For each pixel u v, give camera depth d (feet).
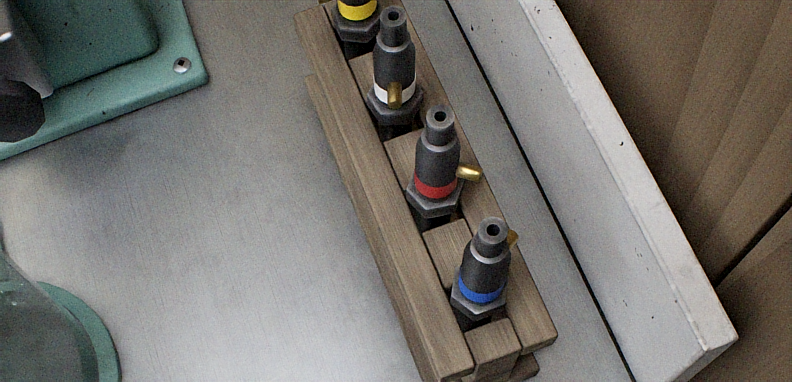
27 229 1.808
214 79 1.875
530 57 1.512
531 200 1.698
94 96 1.842
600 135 1.366
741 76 1.109
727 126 1.186
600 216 1.455
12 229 1.812
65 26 1.677
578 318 1.611
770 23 1.010
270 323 1.677
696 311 1.257
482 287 1.240
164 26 1.881
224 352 1.669
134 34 1.765
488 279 1.208
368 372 1.623
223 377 1.653
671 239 1.297
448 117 1.192
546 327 1.360
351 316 1.663
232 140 1.819
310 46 1.581
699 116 1.250
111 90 1.841
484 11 1.663
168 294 1.721
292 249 1.722
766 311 1.254
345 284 1.685
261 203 1.763
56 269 1.769
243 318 1.687
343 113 1.527
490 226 1.138
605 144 1.360
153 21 1.889
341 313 1.667
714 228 1.323
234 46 1.898
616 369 1.572
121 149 1.844
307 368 1.639
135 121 1.863
